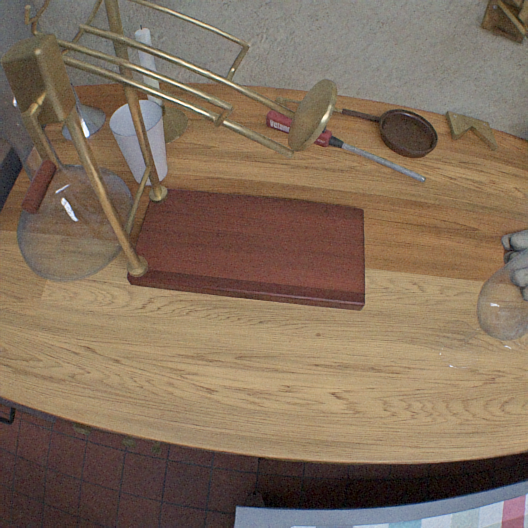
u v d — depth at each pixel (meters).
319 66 0.674
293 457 0.433
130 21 0.606
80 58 0.678
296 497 1.178
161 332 0.499
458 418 0.450
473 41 0.550
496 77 0.602
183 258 0.523
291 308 0.518
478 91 0.646
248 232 0.544
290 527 0.542
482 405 0.457
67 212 0.582
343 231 0.548
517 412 0.449
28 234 0.563
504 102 0.648
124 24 0.611
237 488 1.190
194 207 0.561
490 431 0.439
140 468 1.205
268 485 1.197
